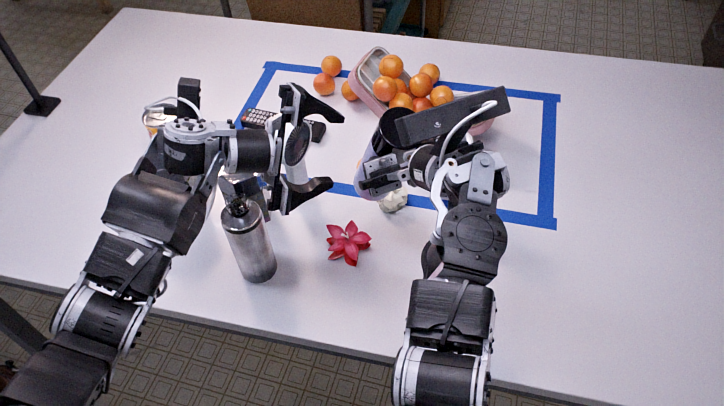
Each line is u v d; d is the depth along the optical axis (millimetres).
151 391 1649
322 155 1133
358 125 1188
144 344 1749
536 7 2918
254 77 1311
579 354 836
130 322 569
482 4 2958
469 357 486
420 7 2425
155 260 583
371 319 888
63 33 2933
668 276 918
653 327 860
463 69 1300
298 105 658
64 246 1007
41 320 1819
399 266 951
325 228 1010
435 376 473
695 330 854
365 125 1187
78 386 478
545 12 2884
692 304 883
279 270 955
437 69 1237
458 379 467
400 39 1389
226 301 919
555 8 2905
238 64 1347
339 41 1393
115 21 1495
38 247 1008
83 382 485
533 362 831
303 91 663
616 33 2739
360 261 961
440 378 471
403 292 917
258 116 1185
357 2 1605
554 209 1018
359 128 1181
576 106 1200
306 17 1708
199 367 1692
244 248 850
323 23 1709
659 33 2724
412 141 546
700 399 786
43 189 1101
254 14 1758
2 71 2732
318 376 1659
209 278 950
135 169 628
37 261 988
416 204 1039
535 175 1075
